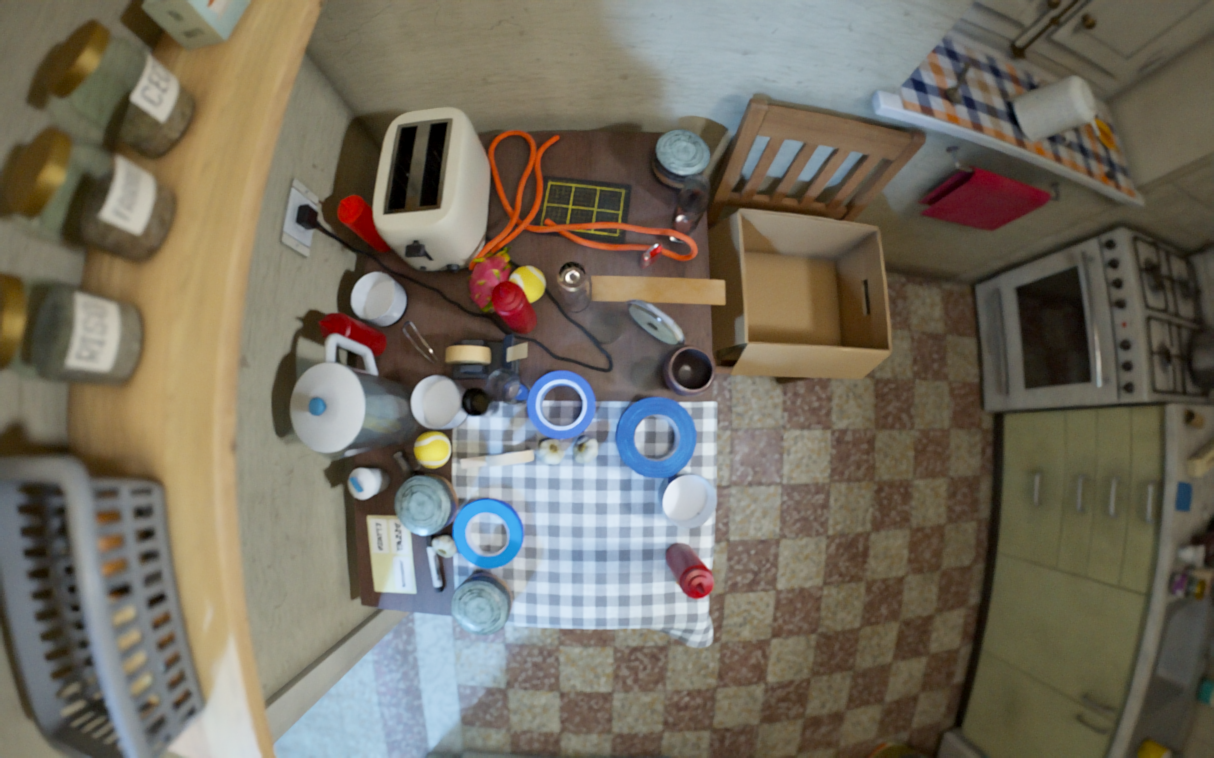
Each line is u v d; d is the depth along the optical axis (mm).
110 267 285
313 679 666
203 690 271
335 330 688
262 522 609
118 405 280
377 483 793
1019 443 1391
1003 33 625
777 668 1573
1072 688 943
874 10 486
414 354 864
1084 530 1037
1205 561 677
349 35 567
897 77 622
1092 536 999
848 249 1074
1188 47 380
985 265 1401
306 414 603
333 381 607
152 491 261
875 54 580
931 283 1625
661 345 863
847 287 1103
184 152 288
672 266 868
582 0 549
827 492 1597
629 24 600
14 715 171
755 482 1600
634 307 764
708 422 854
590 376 861
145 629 226
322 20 520
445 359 784
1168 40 390
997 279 1433
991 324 1494
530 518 851
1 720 157
